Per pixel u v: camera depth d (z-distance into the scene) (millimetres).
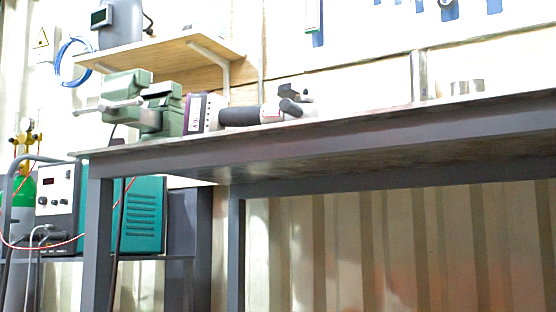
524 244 1816
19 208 2315
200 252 2335
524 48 1779
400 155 1606
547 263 1793
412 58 1668
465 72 1858
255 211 2332
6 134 3273
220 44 2166
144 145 1438
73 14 3074
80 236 1821
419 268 1979
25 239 1940
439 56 1909
